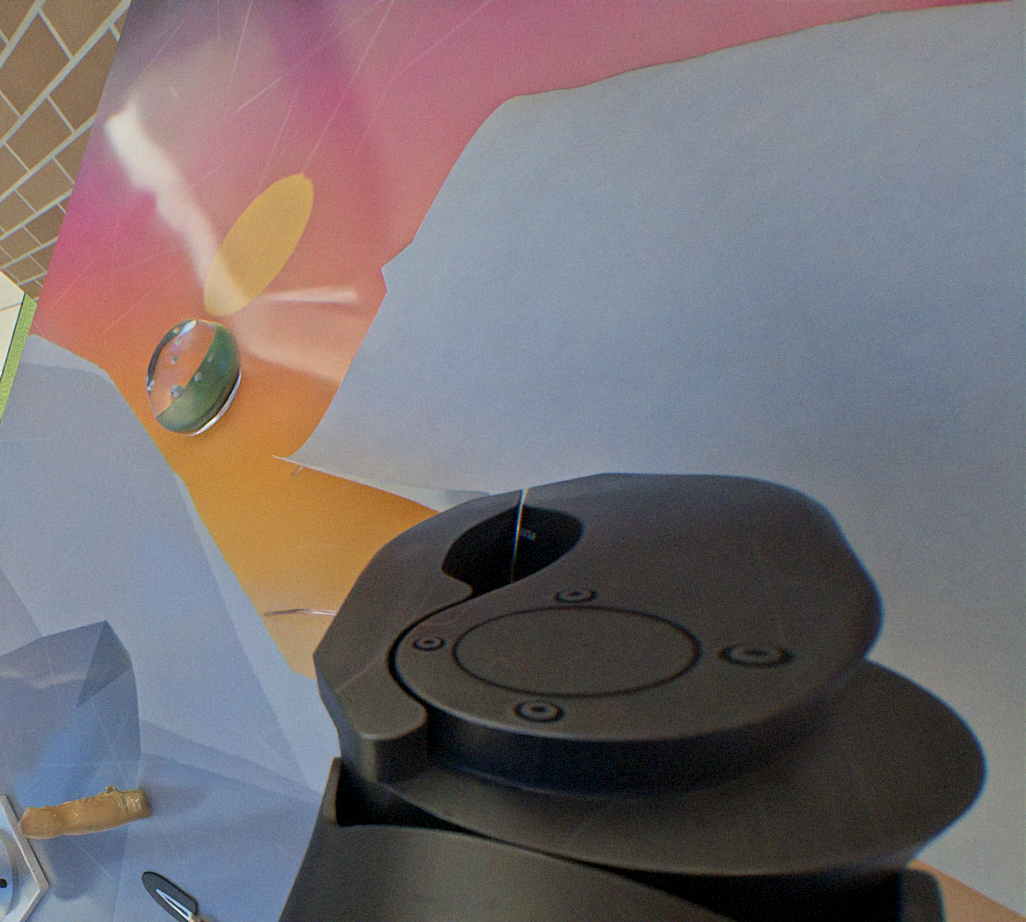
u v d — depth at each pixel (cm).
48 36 69.4
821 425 9.6
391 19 23.0
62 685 43.7
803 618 5.2
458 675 6.9
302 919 6.8
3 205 117.5
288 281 26.7
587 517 8.4
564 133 13.8
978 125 7.6
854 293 8.8
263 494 27.0
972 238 7.6
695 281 11.0
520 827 5.9
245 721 26.9
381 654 8.1
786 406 10.1
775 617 5.3
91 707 39.6
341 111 24.8
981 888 8.0
